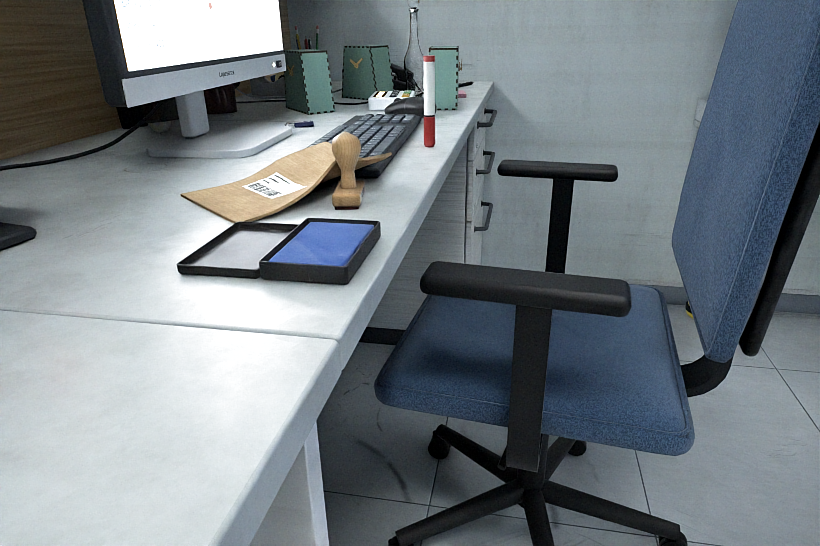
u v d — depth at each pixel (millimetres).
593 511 1065
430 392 811
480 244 1999
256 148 883
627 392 781
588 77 1785
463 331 952
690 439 721
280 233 539
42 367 340
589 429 745
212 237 541
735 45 795
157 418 294
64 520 234
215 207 618
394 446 1372
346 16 1851
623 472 1280
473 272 653
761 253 617
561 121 1853
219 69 893
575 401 772
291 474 416
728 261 653
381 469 1302
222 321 388
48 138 964
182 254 503
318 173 707
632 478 1263
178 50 777
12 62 888
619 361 853
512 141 1908
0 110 873
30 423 292
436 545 1111
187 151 863
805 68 551
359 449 1364
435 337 928
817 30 538
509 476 1124
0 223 553
